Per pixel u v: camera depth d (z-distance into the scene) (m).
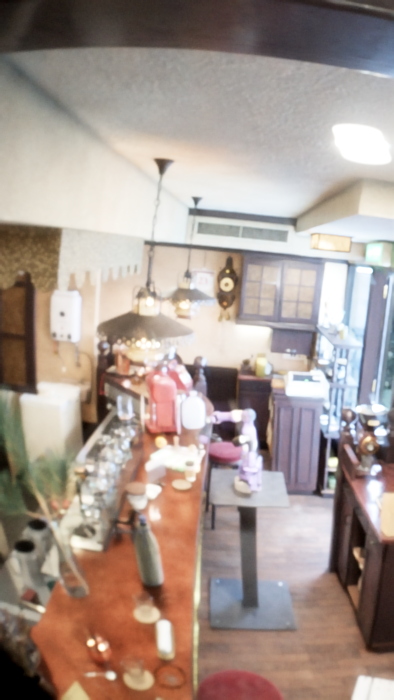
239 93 0.909
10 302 2.835
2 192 0.722
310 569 3.036
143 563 1.296
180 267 4.911
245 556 2.404
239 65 0.750
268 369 5.217
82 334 3.758
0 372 2.829
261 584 2.724
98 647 0.852
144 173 2.049
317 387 4.168
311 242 3.858
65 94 0.834
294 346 5.093
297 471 4.157
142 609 1.164
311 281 5.053
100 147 1.326
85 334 3.766
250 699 1.143
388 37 0.378
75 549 1.356
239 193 2.690
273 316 4.965
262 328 5.266
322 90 0.877
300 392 4.114
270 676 1.866
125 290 4.740
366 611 2.285
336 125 1.131
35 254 1.161
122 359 3.756
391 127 1.105
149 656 0.958
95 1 0.278
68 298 3.569
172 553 1.556
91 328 3.781
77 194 1.201
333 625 2.431
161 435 2.721
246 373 5.076
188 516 1.872
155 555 1.323
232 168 1.852
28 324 2.892
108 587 1.217
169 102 0.963
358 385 4.218
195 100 0.955
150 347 1.579
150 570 1.304
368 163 1.564
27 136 0.781
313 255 4.519
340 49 0.412
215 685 1.170
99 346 3.706
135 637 1.020
